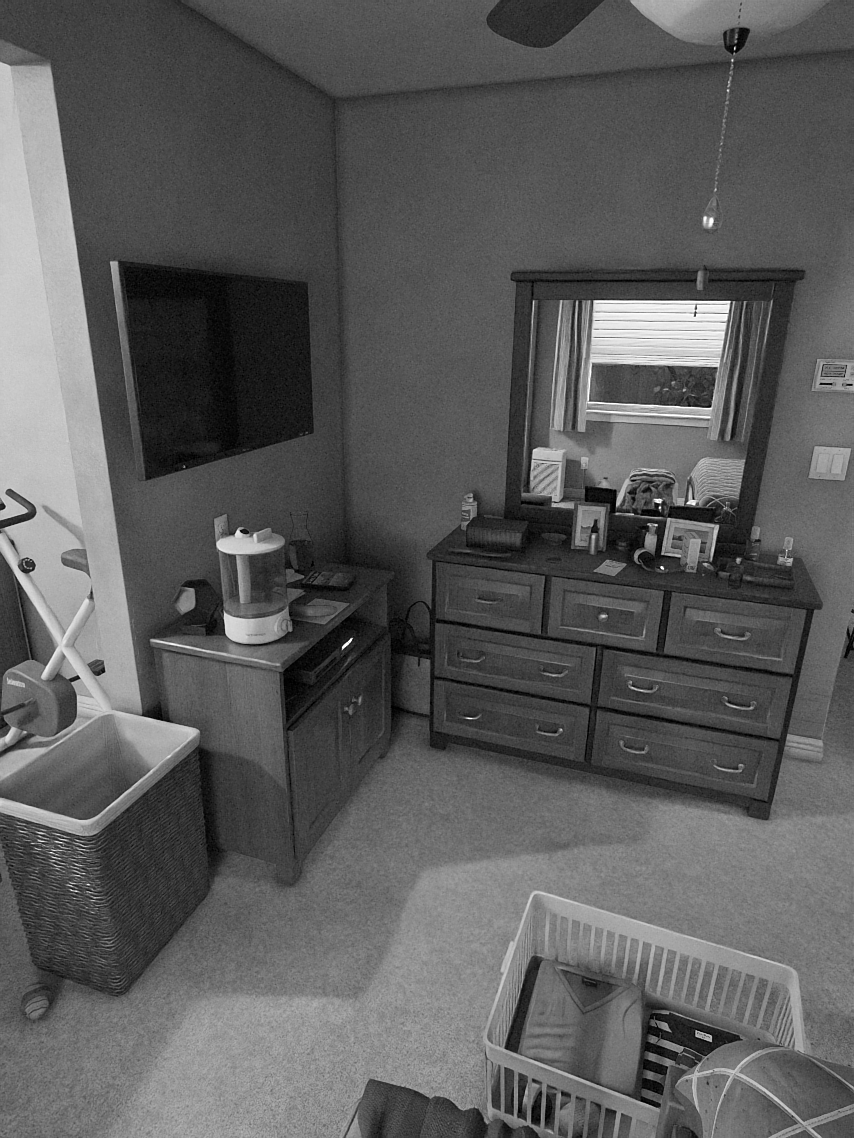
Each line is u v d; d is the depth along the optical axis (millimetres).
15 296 2491
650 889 2164
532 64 2270
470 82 2450
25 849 1704
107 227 1723
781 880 2207
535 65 2279
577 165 2453
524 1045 1620
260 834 2125
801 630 2209
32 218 2365
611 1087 1530
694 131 2308
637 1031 1648
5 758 2754
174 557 2116
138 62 1749
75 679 2672
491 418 2838
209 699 2020
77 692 3042
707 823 2455
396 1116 1087
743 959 1654
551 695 2581
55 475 2692
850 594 2588
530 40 1272
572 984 1768
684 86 2279
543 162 2486
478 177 2573
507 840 2359
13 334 2547
